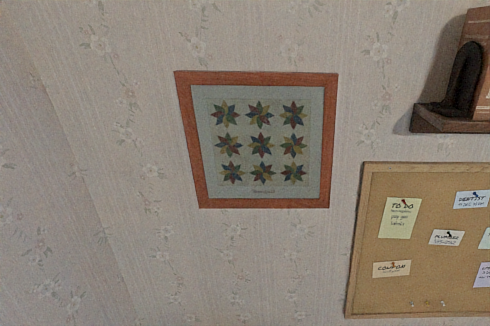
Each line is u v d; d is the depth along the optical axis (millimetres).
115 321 763
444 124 470
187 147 598
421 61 554
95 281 685
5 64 484
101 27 506
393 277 816
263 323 910
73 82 548
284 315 895
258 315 890
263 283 824
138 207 686
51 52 523
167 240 736
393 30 526
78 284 634
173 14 501
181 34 516
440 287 844
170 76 549
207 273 797
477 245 771
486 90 455
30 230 523
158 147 616
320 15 510
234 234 736
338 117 601
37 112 535
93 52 525
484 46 448
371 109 595
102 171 637
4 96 481
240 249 760
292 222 725
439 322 944
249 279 814
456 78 494
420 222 725
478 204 704
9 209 488
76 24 503
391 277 815
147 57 531
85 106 569
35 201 531
